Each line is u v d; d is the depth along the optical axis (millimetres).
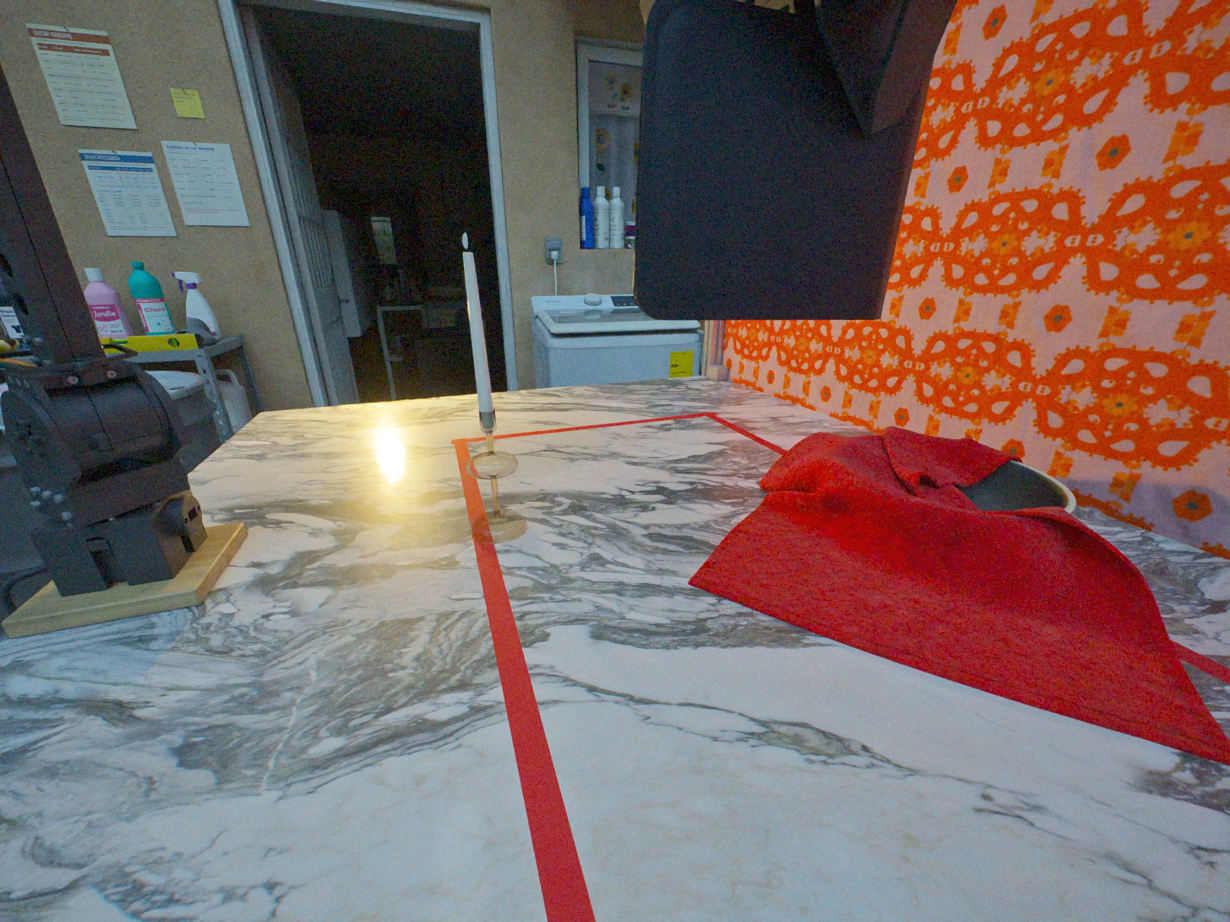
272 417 1024
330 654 387
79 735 321
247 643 399
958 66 683
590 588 465
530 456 796
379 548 535
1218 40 464
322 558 517
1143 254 531
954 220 715
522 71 2020
